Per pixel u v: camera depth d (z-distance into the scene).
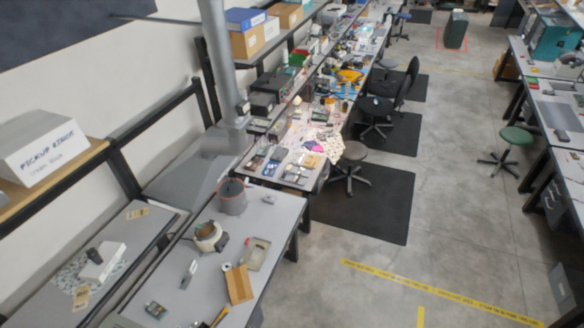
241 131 1.560
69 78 1.348
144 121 1.639
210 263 1.972
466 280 2.648
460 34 6.422
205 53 1.996
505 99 4.966
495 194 3.399
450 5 8.849
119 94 1.601
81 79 1.399
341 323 2.405
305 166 2.623
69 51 1.323
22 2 1.088
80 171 1.358
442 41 7.015
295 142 2.936
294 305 2.520
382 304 2.509
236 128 1.495
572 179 2.469
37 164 1.072
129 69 1.624
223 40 1.249
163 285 1.865
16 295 1.342
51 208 1.401
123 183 1.598
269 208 2.313
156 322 1.701
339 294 2.581
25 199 1.022
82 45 1.369
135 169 1.815
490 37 7.137
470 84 5.389
